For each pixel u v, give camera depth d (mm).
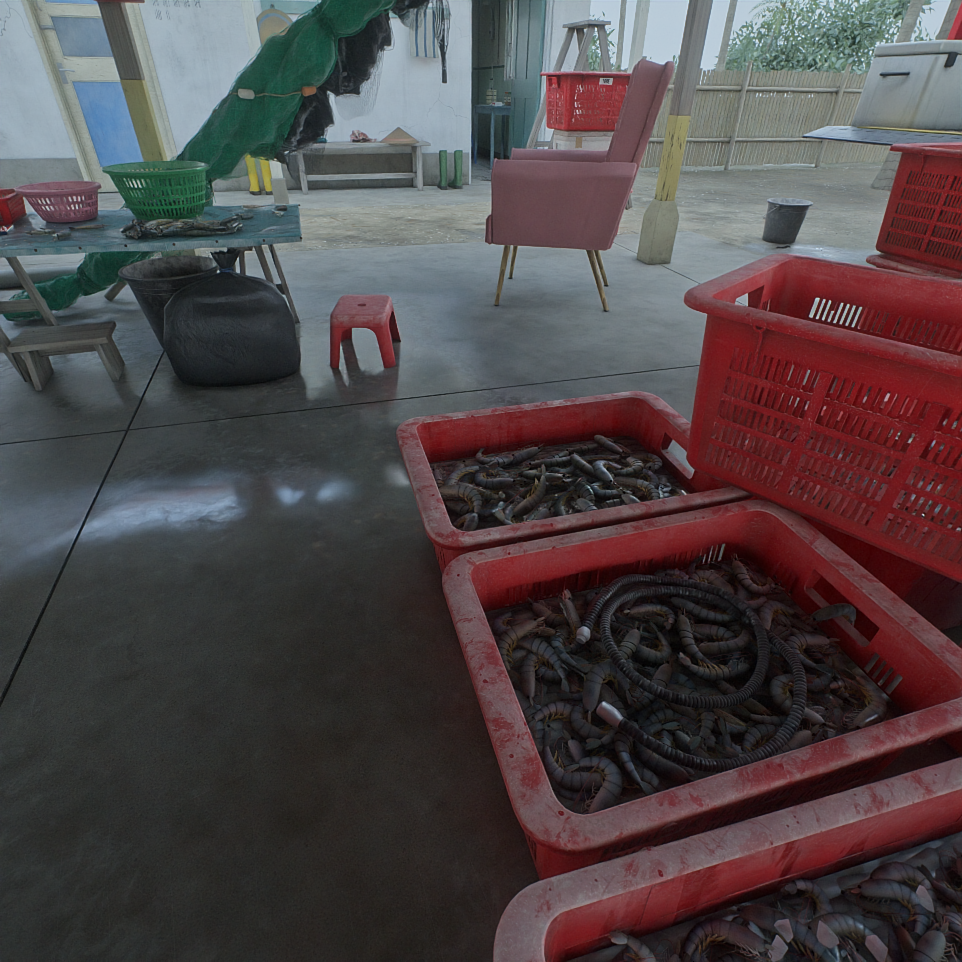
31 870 782
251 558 1302
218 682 1031
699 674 772
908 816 578
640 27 5002
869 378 762
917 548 822
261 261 2042
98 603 1185
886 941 560
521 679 780
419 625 1145
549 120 3881
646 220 3484
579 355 2320
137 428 1791
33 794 865
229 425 1812
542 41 5968
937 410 723
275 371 2059
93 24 4971
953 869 606
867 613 797
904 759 925
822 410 1263
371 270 3366
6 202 1963
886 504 821
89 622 1143
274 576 1255
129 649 1089
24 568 1268
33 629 1131
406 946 717
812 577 892
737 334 861
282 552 1320
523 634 820
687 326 2620
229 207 2343
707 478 1103
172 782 882
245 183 5828
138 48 5127
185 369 1994
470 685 1031
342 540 1357
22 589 1215
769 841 530
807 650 811
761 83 7501
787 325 781
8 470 1588
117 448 1691
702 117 7542
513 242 2606
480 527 1063
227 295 1870
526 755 595
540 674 787
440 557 1198
